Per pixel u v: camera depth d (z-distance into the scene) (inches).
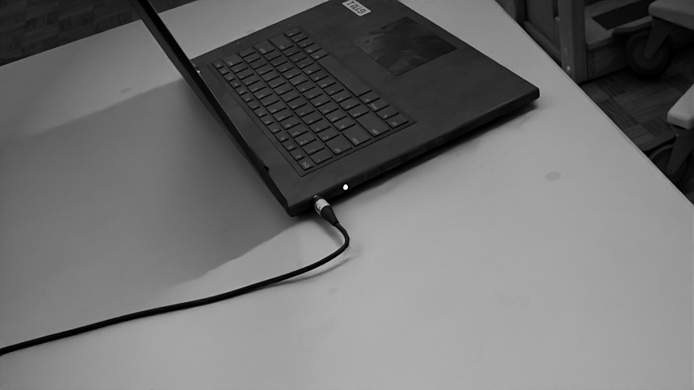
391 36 33.06
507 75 29.02
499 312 21.72
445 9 35.44
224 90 32.73
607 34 85.59
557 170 25.60
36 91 38.28
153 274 26.07
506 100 27.85
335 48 33.36
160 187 29.76
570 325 20.88
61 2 141.55
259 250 25.81
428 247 24.21
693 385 18.80
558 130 27.15
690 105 67.22
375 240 24.96
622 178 24.67
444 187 26.17
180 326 23.98
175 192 29.30
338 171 26.84
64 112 35.99
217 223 27.36
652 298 20.96
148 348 23.58
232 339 23.11
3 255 28.72
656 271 21.61
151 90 35.72
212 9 40.95
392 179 27.08
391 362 21.23
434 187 26.28
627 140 26.01
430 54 31.28
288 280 24.46
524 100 27.99
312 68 32.37
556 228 23.65
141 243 27.45
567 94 28.61
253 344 22.79
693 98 67.64
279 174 27.45
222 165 29.95
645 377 19.24
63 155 33.12
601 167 25.26
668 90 83.71
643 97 83.71
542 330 20.95
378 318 22.50
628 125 80.74
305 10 36.75
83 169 31.93
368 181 27.28
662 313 20.53
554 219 23.95
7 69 41.02
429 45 31.83
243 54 34.63
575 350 20.26
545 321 21.15
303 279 24.35
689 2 78.84
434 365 20.85
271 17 38.69
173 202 28.85
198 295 24.84
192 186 29.35
